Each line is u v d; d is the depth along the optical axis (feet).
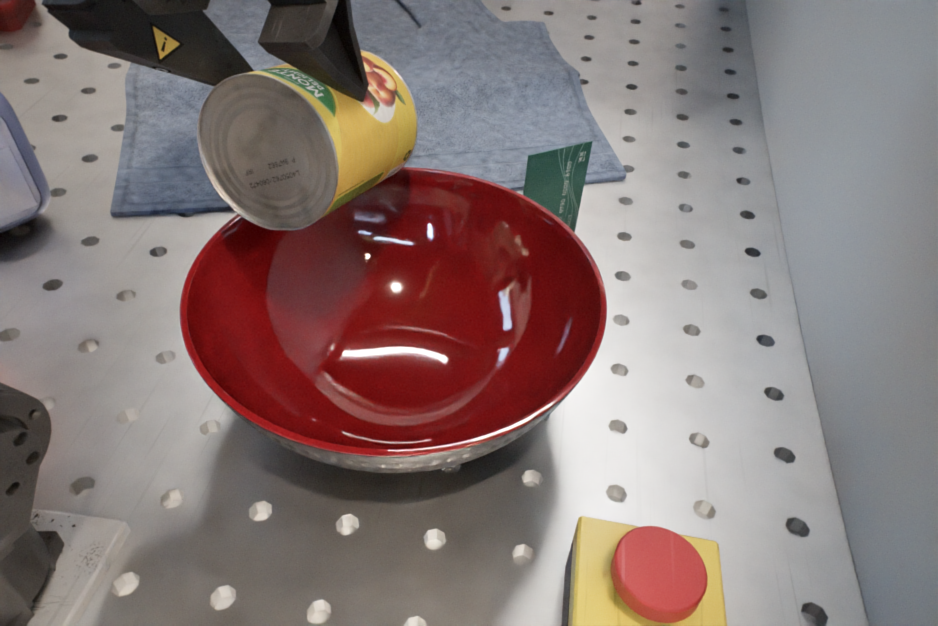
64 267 1.892
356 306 1.740
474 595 1.352
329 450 1.180
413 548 1.408
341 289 1.735
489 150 2.322
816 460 1.590
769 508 1.505
